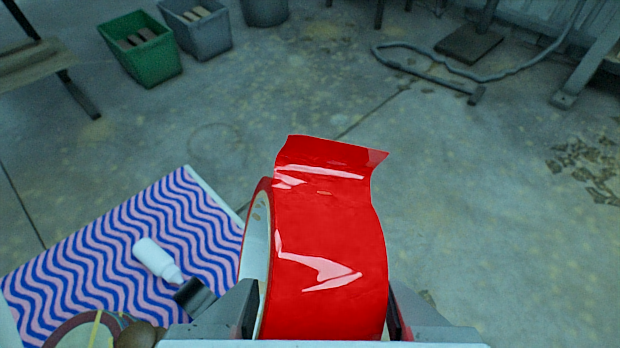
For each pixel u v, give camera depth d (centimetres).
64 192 171.9
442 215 157.0
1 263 149.1
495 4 224.1
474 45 233.0
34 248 153.1
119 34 225.3
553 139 183.8
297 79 223.3
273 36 256.6
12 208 166.8
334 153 15.8
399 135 189.2
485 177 169.6
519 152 178.9
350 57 236.8
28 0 304.2
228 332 11.5
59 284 50.9
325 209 15.0
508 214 156.3
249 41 253.3
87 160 184.8
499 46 239.1
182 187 61.2
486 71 221.9
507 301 132.6
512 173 170.6
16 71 180.3
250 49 246.7
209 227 56.1
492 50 236.4
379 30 257.2
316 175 16.1
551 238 148.4
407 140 186.7
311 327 13.0
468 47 231.7
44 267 52.4
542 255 143.7
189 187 61.3
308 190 15.7
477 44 233.6
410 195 164.3
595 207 157.2
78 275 51.6
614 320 127.5
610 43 172.7
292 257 13.1
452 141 185.2
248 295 14.2
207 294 42.8
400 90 214.2
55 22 278.8
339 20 268.1
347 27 260.9
